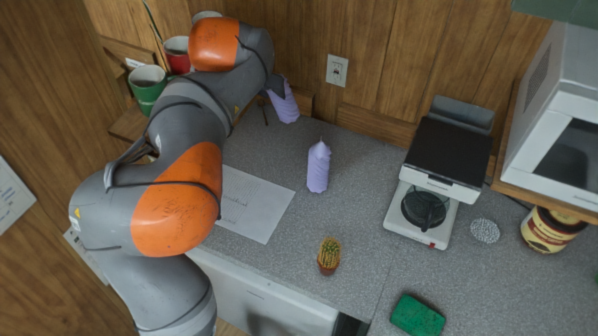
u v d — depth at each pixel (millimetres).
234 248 1214
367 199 1329
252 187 1348
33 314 948
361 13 1203
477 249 1227
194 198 579
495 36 1090
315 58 1392
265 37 827
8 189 772
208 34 798
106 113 945
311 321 1230
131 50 1730
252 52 797
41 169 832
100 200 577
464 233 1259
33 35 721
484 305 1124
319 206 1309
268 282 1220
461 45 1147
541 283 1166
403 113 1404
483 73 1179
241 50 811
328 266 1118
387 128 1435
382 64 1299
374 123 1443
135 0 1547
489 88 1206
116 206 568
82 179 946
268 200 1318
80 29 805
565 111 731
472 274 1178
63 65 797
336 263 1126
